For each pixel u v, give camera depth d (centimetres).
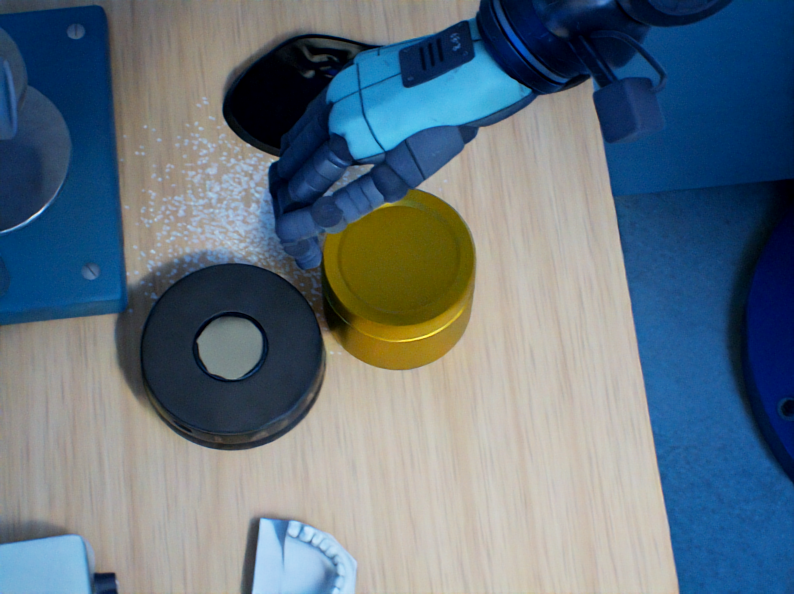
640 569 122.3
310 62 134.3
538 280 129.2
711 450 208.7
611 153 197.6
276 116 132.8
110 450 124.7
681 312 214.3
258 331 124.5
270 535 121.5
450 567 122.2
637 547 122.8
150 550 122.4
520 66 97.4
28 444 124.8
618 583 121.9
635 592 121.8
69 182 128.4
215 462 124.5
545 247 130.1
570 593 121.7
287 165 102.8
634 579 122.1
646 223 218.1
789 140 199.6
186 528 122.9
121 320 127.9
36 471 124.1
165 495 123.7
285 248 103.7
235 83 133.6
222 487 123.9
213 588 121.5
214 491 123.8
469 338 127.7
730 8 172.0
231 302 125.2
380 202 100.1
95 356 127.0
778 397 206.0
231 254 129.7
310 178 100.7
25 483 123.8
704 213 218.6
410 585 121.8
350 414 125.8
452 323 122.3
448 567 122.2
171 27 135.8
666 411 210.2
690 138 196.4
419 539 122.8
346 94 100.8
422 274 121.2
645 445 125.2
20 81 118.3
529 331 127.9
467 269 121.1
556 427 125.6
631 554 122.6
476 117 98.7
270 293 125.5
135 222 130.4
